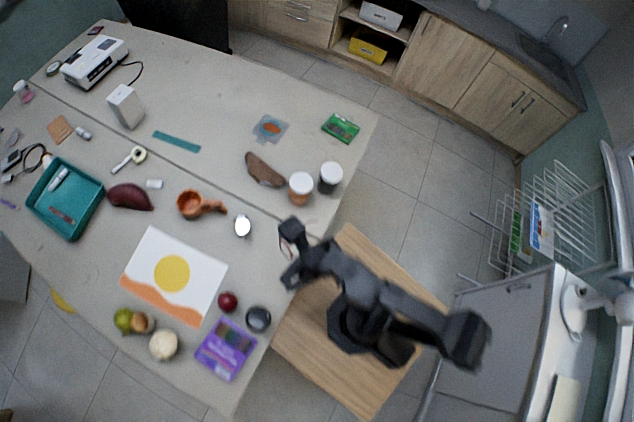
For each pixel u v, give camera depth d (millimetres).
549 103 1591
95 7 1804
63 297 656
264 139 1000
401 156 2013
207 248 813
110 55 980
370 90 2254
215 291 766
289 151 995
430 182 1964
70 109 925
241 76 1116
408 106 2254
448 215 1877
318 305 831
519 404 738
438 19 1549
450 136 2200
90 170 839
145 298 717
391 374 773
